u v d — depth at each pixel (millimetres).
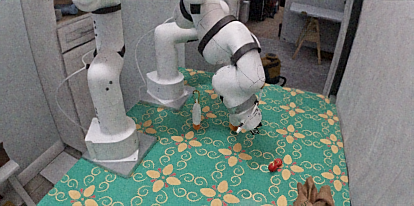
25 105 1441
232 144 745
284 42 4462
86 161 651
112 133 610
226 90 537
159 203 554
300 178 628
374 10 630
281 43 4397
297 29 4299
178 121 835
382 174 429
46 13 1143
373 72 598
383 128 471
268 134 789
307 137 778
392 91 465
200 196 578
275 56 2780
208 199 571
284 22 4321
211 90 1022
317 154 708
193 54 1702
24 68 1373
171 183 609
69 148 1894
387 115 466
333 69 1725
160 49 817
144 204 548
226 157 697
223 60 554
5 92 1261
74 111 1513
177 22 634
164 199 565
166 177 625
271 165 639
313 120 860
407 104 381
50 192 539
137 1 1492
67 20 1279
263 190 596
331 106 946
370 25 661
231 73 524
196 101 758
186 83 1066
